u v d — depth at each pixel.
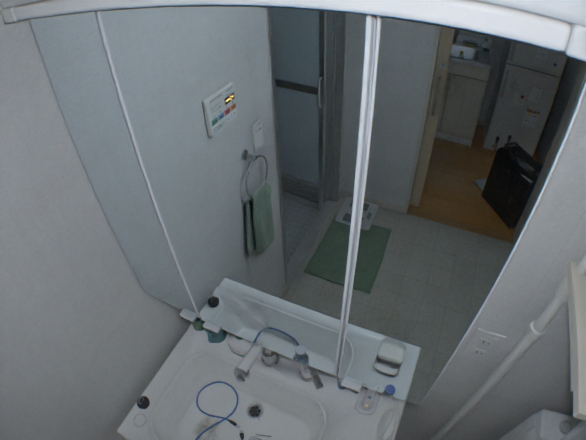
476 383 0.906
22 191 0.593
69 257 0.737
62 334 0.756
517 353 0.691
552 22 0.202
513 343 0.746
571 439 0.646
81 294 0.792
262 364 1.116
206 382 1.199
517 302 0.668
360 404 0.999
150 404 1.012
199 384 1.181
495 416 0.981
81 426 0.858
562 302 0.562
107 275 0.863
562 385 0.764
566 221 0.517
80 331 0.809
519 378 0.816
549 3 0.194
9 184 0.564
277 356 1.125
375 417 0.978
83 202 0.741
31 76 0.545
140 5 0.333
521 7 0.207
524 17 0.209
